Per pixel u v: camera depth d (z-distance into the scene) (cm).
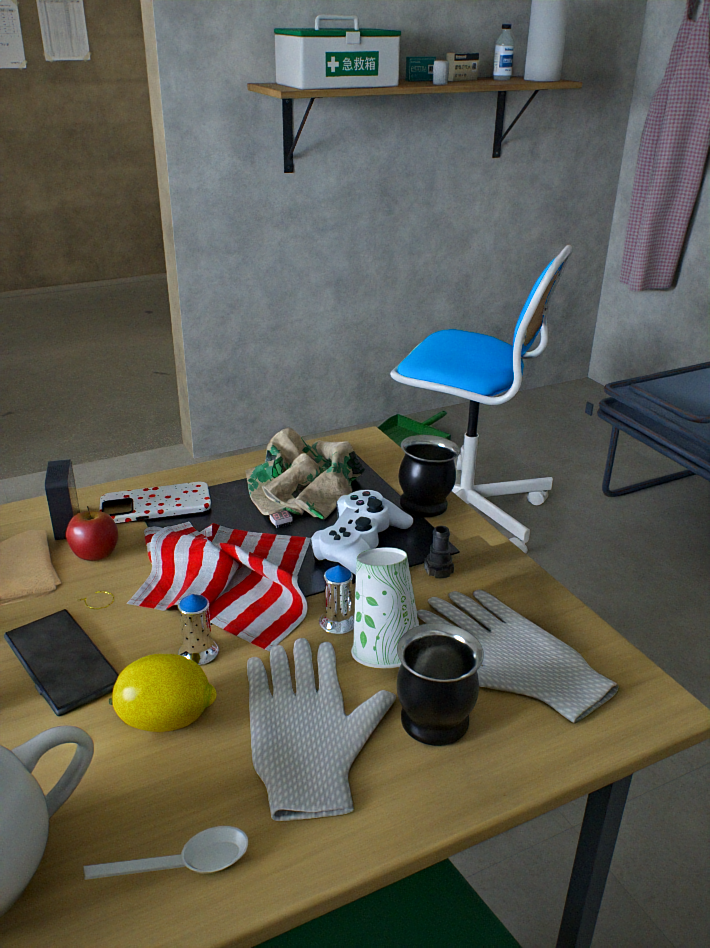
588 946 108.1
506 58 258.8
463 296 309.2
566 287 329.3
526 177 298.6
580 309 337.6
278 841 72.8
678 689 89.6
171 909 67.3
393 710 86.4
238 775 78.9
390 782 78.5
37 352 371.5
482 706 87.1
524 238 309.9
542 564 237.5
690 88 269.4
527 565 108.9
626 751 82.1
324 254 276.8
